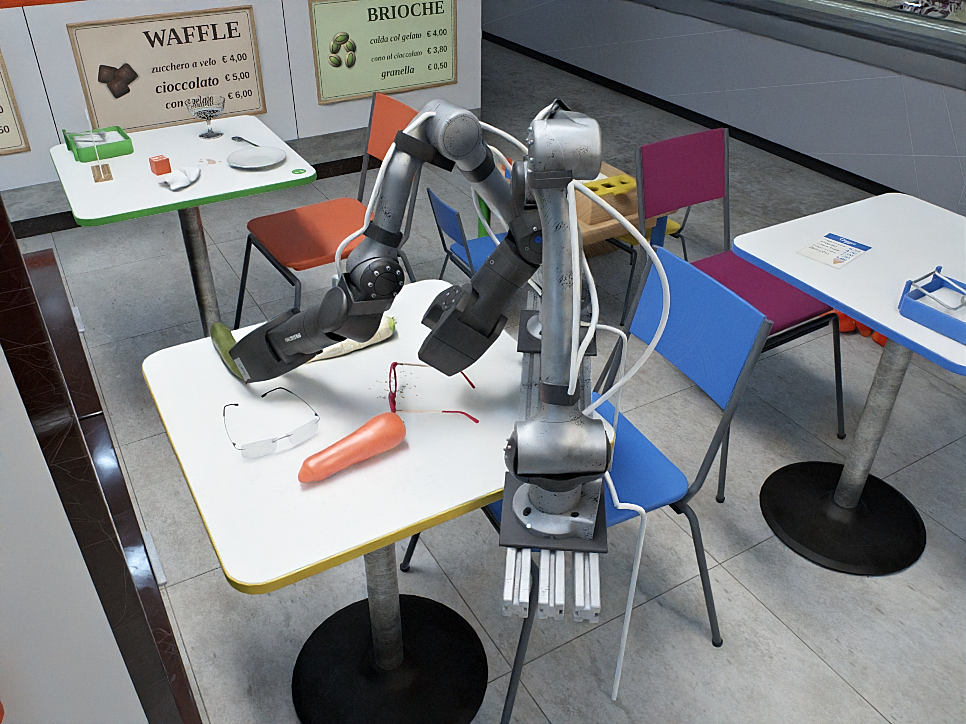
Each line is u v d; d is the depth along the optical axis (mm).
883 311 1538
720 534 2072
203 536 2057
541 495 997
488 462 1174
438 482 1139
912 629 1827
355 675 1687
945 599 1898
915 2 3952
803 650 1781
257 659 1757
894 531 2041
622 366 1426
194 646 1783
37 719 847
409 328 1479
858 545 2002
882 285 1624
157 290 3119
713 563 1991
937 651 1778
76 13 3156
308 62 3712
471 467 1165
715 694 1691
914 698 1682
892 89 3644
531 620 1477
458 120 1063
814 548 2000
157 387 1323
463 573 1962
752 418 2472
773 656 1769
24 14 3070
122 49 3297
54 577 773
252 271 3251
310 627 1828
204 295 2407
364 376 1352
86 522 763
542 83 5557
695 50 4609
